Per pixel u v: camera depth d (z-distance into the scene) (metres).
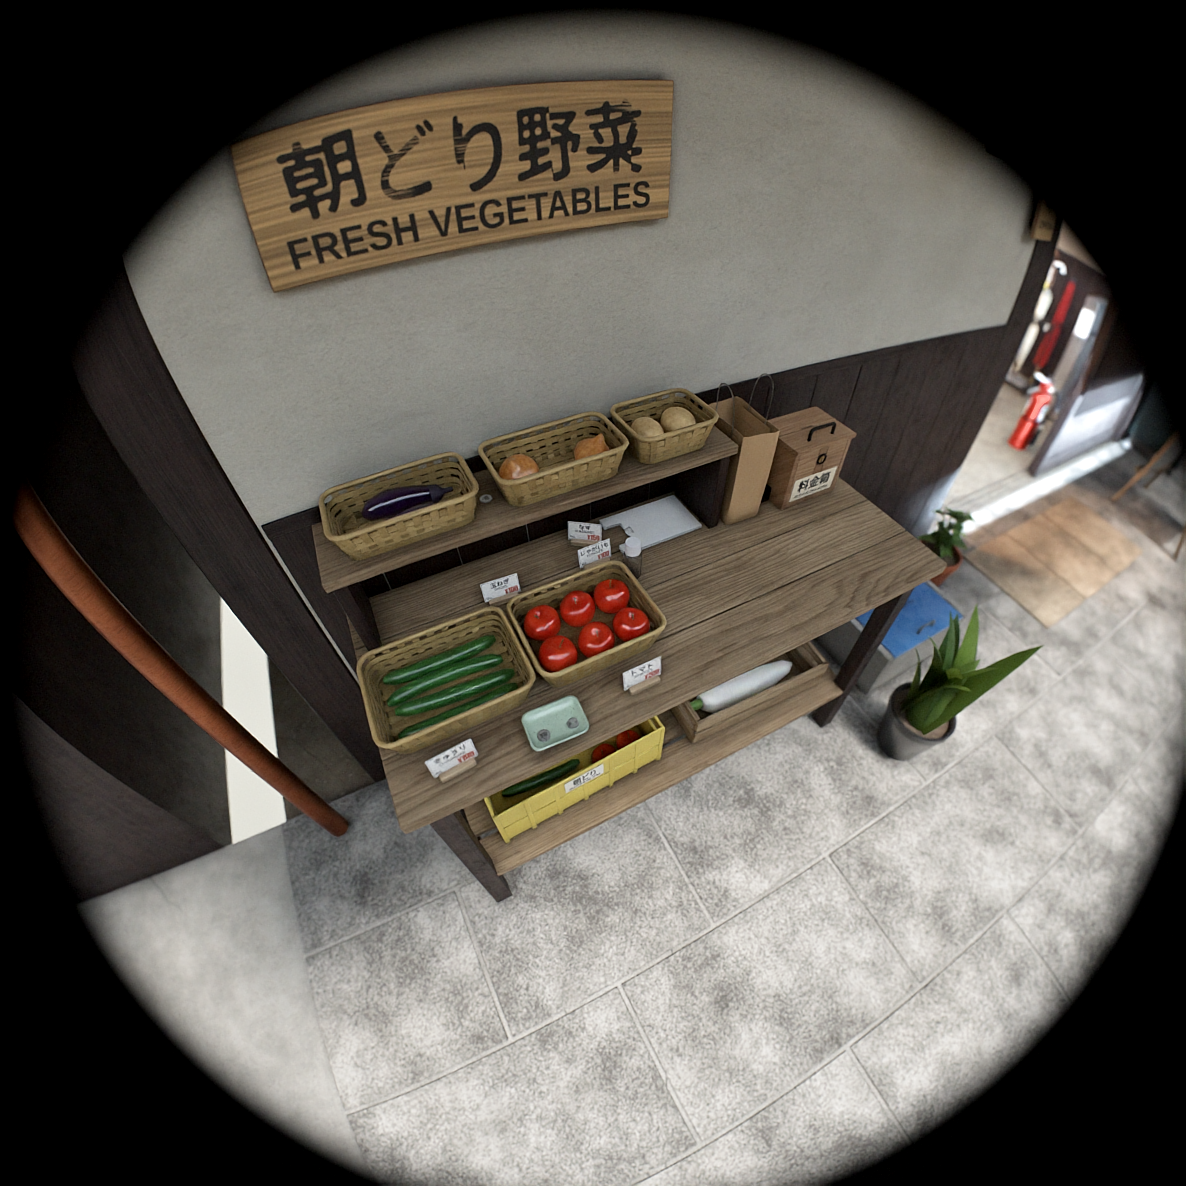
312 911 1.317
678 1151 0.984
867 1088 1.039
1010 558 2.124
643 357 0.998
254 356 0.690
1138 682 1.709
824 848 1.412
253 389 0.718
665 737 1.403
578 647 0.971
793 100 0.753
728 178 0.817
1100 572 2.068
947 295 1.253
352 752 1.401
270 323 0.672
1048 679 1.737
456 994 1.201
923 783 1.523
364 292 0.705
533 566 1.114
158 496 0.740
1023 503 2.378
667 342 0.998
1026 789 1.485
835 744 1.613
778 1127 1.004
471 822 1.265
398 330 0.764
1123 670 1.746
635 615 0.951
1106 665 1.764
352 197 0.600
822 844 1.420
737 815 1.481
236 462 0.776
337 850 1.425
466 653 0.942
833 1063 1.083
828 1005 1.165
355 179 0.587
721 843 1.432
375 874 1.385
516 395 0.932
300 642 1.070
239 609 0.946
